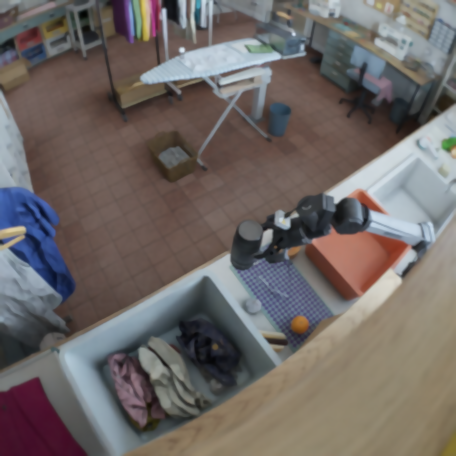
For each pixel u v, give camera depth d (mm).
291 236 742
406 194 1592
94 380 750
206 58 1929
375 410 112
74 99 3205
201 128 2845
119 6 2122
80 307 1868
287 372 451
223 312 839
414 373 120
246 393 433
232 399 427
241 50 2016
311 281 1040
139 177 2498
